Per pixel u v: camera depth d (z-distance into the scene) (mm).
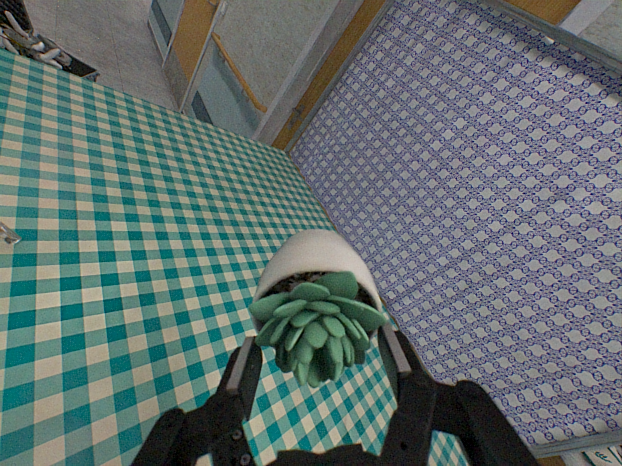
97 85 754
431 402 95
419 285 896
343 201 1125
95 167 568
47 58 1600
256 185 956
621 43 612
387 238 981
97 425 323
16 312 343
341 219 1137
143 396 370
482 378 764
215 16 2112
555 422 658
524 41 719
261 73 1647
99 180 554
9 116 517
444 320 843
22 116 535
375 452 547
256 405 459
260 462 407
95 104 697
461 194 812
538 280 691
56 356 340
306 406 517
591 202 625
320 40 1317
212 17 2171
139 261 495
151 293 471
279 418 469
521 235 710
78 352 357
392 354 120
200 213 681
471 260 785
